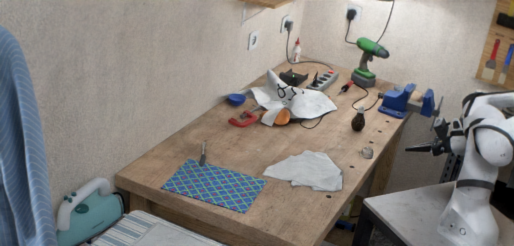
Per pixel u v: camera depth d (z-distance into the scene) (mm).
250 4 2378
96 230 1690
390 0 2404
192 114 2289
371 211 1898
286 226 1798
